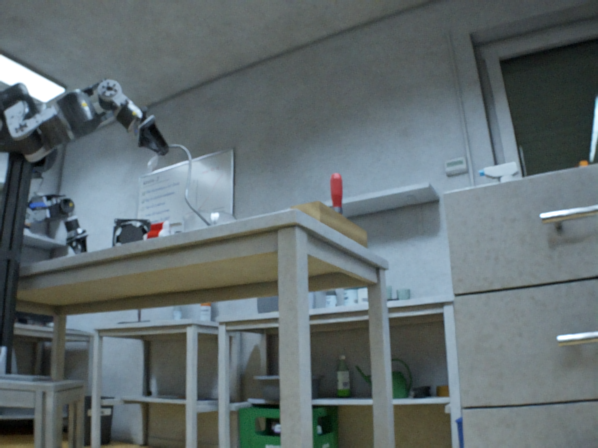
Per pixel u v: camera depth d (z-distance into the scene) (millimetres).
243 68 3400
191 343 2479
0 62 3043
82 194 4030
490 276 592
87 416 2900
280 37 3082
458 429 1481
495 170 1093
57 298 1640
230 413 2787
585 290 531
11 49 2973
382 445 1096
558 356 529
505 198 604
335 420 2346
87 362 3374
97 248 3751
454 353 1840
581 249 543
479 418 557
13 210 1204
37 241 3760
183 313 3141
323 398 2419
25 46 2964
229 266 1158
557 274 551
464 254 615
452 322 1873
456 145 2487
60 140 1049
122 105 1062
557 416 513
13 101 1102
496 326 574
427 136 2581
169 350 3130
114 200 3778
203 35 3029
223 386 2334
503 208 603
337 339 2568
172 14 2815
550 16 2412
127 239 1153
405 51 2771
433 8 2743
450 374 1828
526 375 542
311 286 1293
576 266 542
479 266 602
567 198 564
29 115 1079
